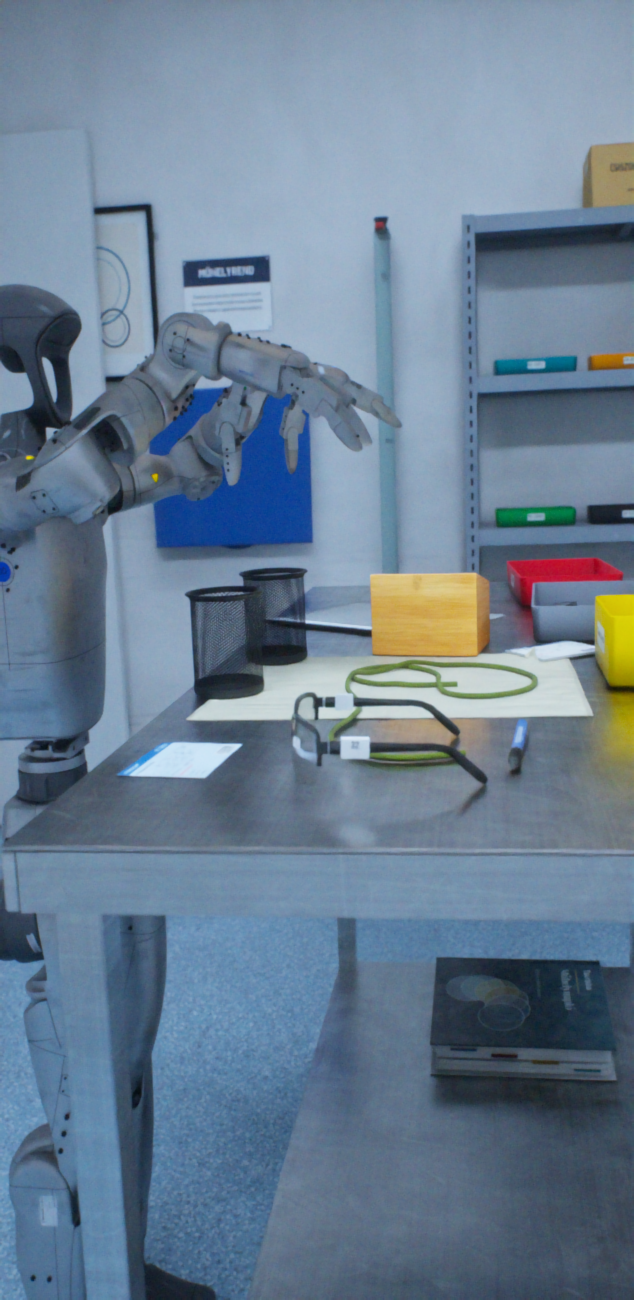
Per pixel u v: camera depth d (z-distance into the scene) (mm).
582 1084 1756
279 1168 1921
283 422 1463
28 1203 1296
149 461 1485
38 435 1283
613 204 3056
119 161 3489
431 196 3382
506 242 3363
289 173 3426
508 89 3302
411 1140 1633
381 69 3340
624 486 3451
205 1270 1687
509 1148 1604
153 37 3412
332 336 3492
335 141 3392
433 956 2695
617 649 1124
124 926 1467
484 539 3213
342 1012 2014
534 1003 1886
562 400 3432
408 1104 1723
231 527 3556
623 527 3155
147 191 3493
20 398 3532
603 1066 1769
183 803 819
